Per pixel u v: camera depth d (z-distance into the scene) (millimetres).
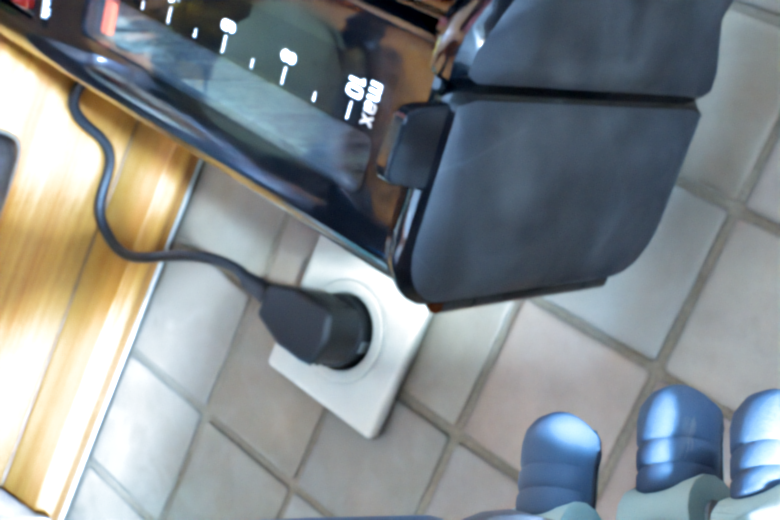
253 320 662
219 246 683
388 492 597
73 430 724
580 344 539
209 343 682
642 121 436
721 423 173
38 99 649
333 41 390
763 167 495
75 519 741
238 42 420
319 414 629
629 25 398
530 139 388
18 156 655
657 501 165
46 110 656
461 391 576
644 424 172
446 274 389
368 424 596
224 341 675
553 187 410
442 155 364
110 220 711
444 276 389
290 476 637
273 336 596
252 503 652
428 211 371
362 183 386
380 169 353
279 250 655
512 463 555
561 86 391
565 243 433
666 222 518
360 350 595
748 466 152
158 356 707
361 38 381
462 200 377
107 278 709
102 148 689
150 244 700
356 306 597
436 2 384
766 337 488
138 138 702
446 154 364
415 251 375
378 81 378
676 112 453
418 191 368
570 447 176
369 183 384
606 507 525
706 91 463
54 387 731
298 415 637
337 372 608
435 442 582
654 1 402
